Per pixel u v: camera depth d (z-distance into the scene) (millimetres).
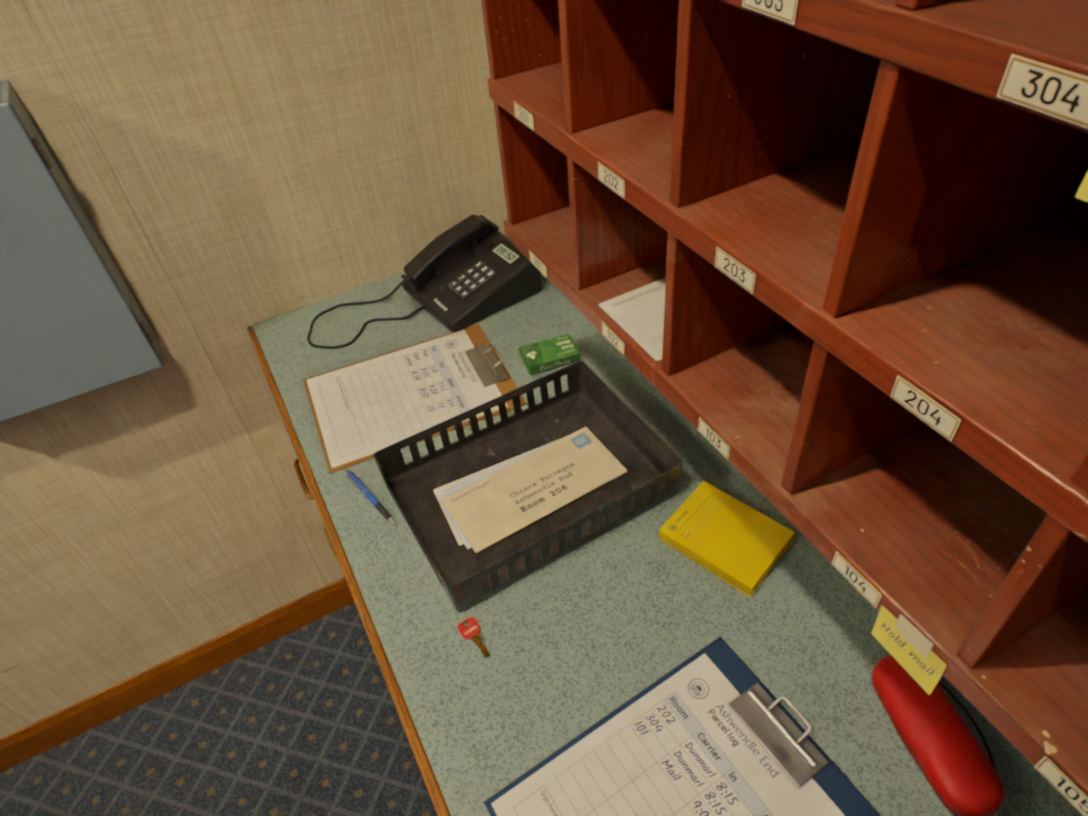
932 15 324
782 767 740
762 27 493
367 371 1230
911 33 329
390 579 938
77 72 1014
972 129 402
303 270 1345
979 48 305
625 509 953
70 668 1641
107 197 1121
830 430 534
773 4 391
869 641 836
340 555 970
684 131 513
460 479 1044
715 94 507
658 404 1134
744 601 882
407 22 1180
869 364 431
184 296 1268
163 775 1676
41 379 1140
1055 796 713
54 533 1420
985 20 315
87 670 1669
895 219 417
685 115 505
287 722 1743
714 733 770
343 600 1940
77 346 1136
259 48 1101
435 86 1263
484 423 1129
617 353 1227
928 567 514
